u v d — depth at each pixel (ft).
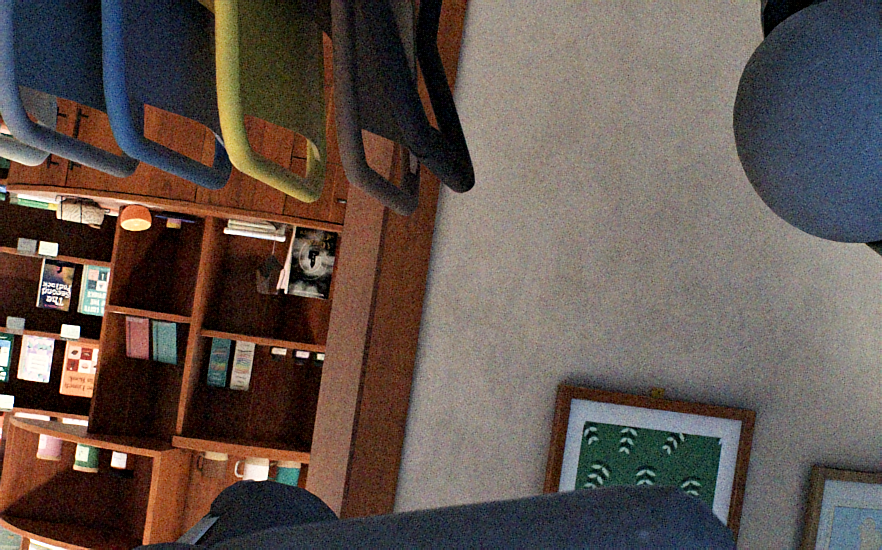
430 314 11.448
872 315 12.754
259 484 0.708
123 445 18.999
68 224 30.053
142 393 20.360
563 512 0.180
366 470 11.316
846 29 1.760
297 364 20.725
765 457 12.330
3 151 6.155
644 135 11.843
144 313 19.613
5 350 28.706
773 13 1.998
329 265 19.148
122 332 20.077
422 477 11.450
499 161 11.543
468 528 0.179
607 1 11.731
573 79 11.671
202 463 20.244
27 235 29.722
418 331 11.377
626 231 11.818
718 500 12.109
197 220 20.400
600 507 0.181
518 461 11.618
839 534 12.648
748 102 1.813
